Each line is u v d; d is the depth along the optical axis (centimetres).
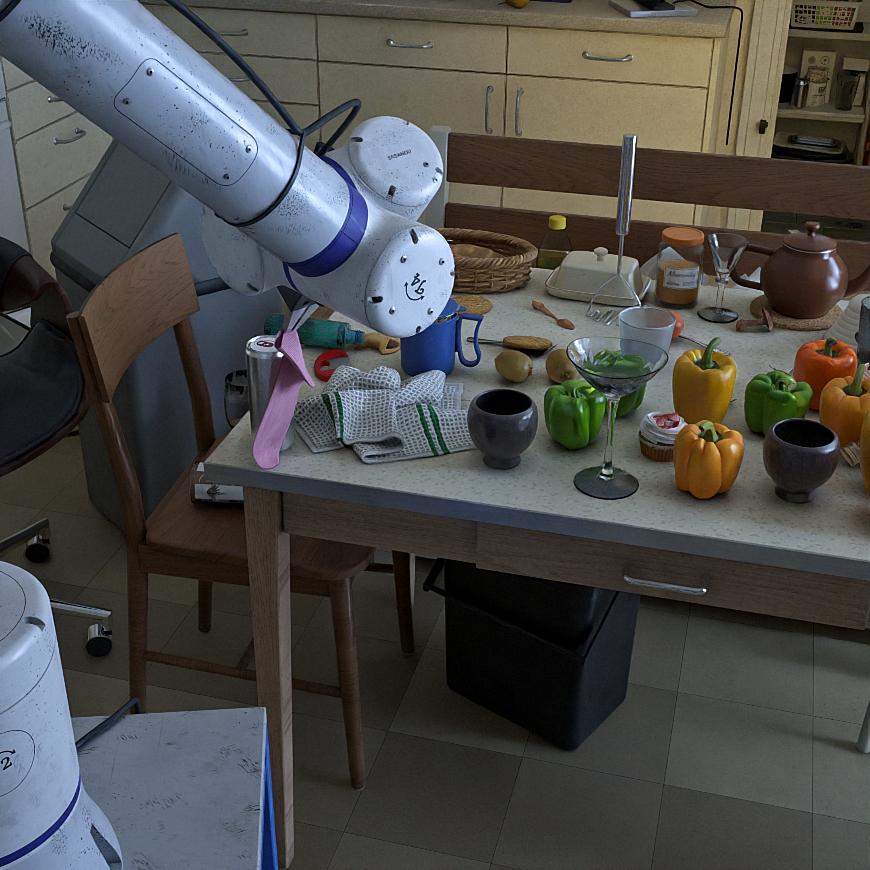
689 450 150.6
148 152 89.5
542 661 215.2
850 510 151.7
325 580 196.1
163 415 257.1
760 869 199.3
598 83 367.4
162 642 248.4
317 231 99.6
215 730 118.7
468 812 209.4
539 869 198.9
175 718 120.1
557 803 211.4
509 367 179.3
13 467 215.3
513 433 154.8
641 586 155.4
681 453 151.2
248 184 93.7
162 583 265.9
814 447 155.4
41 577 267.4
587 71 366.6
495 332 197.1
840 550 144.1
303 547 196.8
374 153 118.8
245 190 94.0
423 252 104.7
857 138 527.4
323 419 166.7
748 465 161.1
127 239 243.9
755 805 211.4
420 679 239.3
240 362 263.9
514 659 219.7
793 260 197.2
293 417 162.7
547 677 216.1
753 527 148.2
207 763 114.8
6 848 89.8
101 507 287.2
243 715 120.6
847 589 148.0
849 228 469.5
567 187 263.3
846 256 253.7
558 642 210.7
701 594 149.8
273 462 160.0
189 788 112.1
